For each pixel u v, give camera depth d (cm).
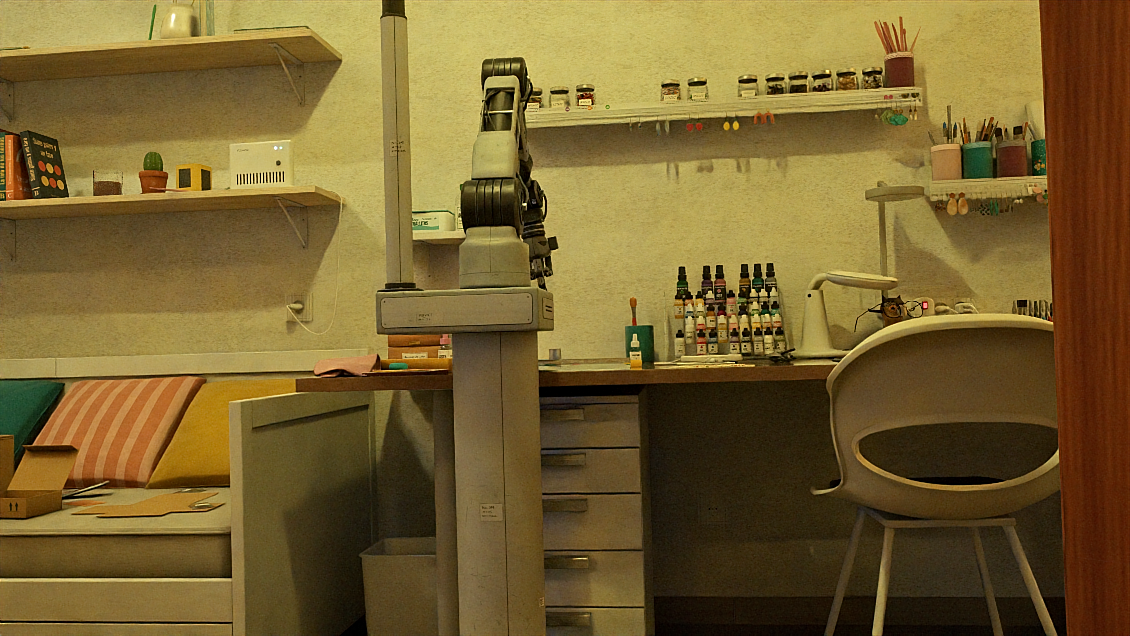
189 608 196.1
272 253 286.5
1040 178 252.0
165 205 276.3
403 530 279.8
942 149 256.6
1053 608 257.3
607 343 274.2
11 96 297.1
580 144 276.5
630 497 210.7
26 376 289.4
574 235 276.1
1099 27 57.2
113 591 198.1
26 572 203.8
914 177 265.4
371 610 231.2
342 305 283.6
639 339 261.7
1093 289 57.5
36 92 296.7
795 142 269.4
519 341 183.4
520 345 183.5
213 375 283.5
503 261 185.8
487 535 180.7
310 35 261.7
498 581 180.3
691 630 262.7
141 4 293.3
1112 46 56.6
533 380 186.1
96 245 293.1
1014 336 173.9
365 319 282.7
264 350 286.1
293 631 218.6
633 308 261.7
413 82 282.7
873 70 259.9
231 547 199.8
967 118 264.1
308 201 276.7
